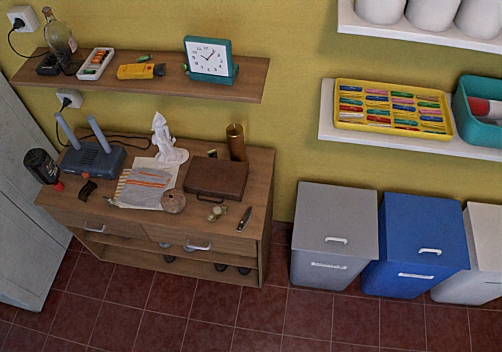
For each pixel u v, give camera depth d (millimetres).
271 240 2072
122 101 1420
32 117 1613
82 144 1455
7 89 1391
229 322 1805
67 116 1563
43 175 1252
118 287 1921
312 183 1614
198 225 1296
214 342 1747
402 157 1423
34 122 1592
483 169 1391
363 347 1710
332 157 1501
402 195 1564
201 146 1513
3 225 1456
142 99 1392
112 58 1159
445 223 1475
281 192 1800
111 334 1770
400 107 1053
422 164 1436
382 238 1525
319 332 1763
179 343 1745
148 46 1166
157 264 1920
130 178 1412
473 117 910
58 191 1396
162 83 1072
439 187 1546
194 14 1039
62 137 1715
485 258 1373
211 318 1819
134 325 1799
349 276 1641
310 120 1339
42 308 1845
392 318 1787
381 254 1508
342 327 1773
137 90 1067
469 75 1013
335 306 1838
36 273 1709
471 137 955
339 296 1869
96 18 1096
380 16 703
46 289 1799
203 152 1494
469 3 663
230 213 1322
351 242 1441
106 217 1337
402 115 1037
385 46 1021
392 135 1007
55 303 1863
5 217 1466
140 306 1858
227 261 1671
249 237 1264
